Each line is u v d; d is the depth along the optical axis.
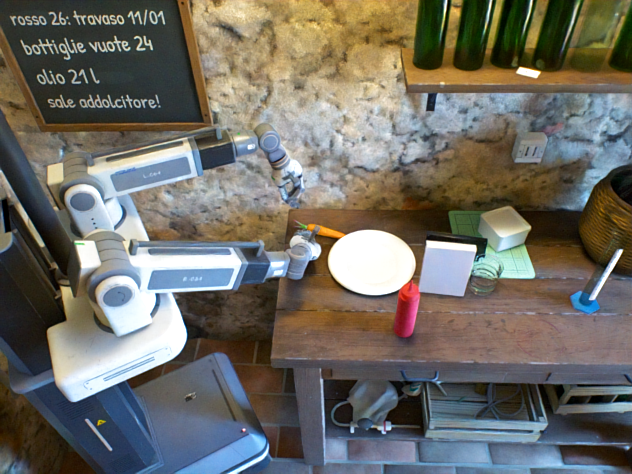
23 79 1.395
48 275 1.161
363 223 1.655
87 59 1.352
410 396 1.921
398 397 1.920
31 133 1.558
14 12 1.267
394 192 1.663
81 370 1.002
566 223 1.625
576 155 1.528
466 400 1.888
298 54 1.340
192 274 1.093
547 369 1.279
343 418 1.866
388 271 1.491
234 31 1.300
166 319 1.086
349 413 1.880
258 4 1.251
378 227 1.639
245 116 1.481
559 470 1.874
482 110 1.437
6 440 1.622
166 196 1.723
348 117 1.471
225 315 2.211
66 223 1.323
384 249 1.557
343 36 1.302
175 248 1.092
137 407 1.687
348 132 1.510
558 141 1.494
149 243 1.031
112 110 1.464
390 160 1.581
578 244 1.555
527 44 1.289
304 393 1.507
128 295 0.978
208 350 2.309
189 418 1.798
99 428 1.398
